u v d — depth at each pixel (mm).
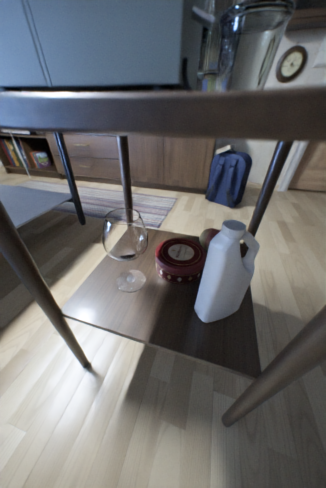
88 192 1924
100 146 1855
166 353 652
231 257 298
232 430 498
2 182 2196
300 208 1634
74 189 1214
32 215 1024
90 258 1073
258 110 91
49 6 168
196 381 584
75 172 2128
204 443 479
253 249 346
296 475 442
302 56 1409
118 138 569
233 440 484
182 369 611
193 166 1696
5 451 472
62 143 1063
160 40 158
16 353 652
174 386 574
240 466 451
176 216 1498
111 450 469
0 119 137
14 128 139
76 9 164
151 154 1747
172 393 559
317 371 611
